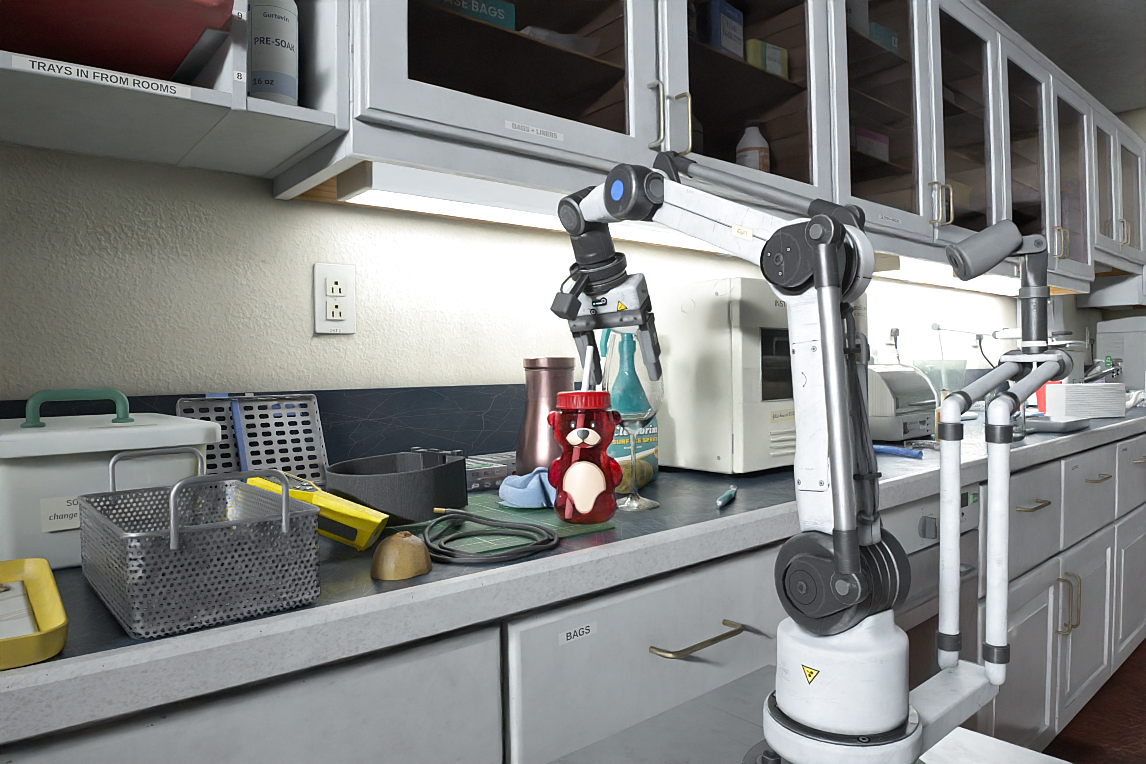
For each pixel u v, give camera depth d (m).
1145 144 3.551
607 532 0.833
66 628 0.475
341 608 0.578
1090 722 2.048
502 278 1.451
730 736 0.747
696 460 1.241
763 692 0.848
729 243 0.690
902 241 1.884
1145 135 3.938
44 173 0.964
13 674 0.441
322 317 1.213
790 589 0.568
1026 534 1.579
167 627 0.508
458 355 1.387
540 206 1.298
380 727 0.609
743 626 0.925
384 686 0.612
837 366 0.516
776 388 1.517
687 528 0.846
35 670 0.448
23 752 0.453
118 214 1.024
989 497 0.661
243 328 1.137
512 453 1.326
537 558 0.724
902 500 1.166
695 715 0.795
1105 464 1.987
